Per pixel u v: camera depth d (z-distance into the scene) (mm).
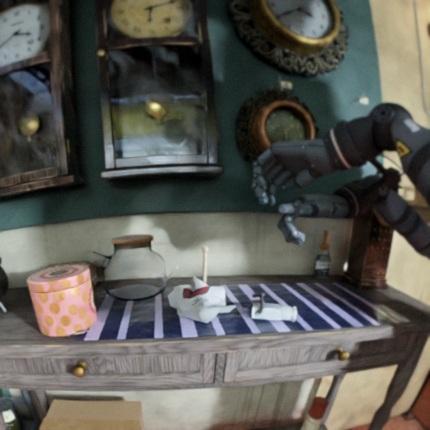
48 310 392
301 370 449
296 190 575
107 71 392
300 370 449
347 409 920
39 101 485
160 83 468
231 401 891
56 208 620
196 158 472
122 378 464
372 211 453
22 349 392
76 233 661
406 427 876
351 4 303
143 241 496
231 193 592
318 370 449
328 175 548
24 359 462
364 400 900
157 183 590
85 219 645
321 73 415
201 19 328
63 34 368
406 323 359
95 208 620
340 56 375
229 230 644
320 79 435
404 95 409
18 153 544
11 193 508
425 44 305
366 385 862
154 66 438
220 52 435
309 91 455
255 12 344
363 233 496
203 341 375
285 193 581
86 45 435
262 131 459
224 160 558
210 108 423
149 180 588
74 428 691
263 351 438
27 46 379
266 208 601
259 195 367
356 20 325
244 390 868
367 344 427
